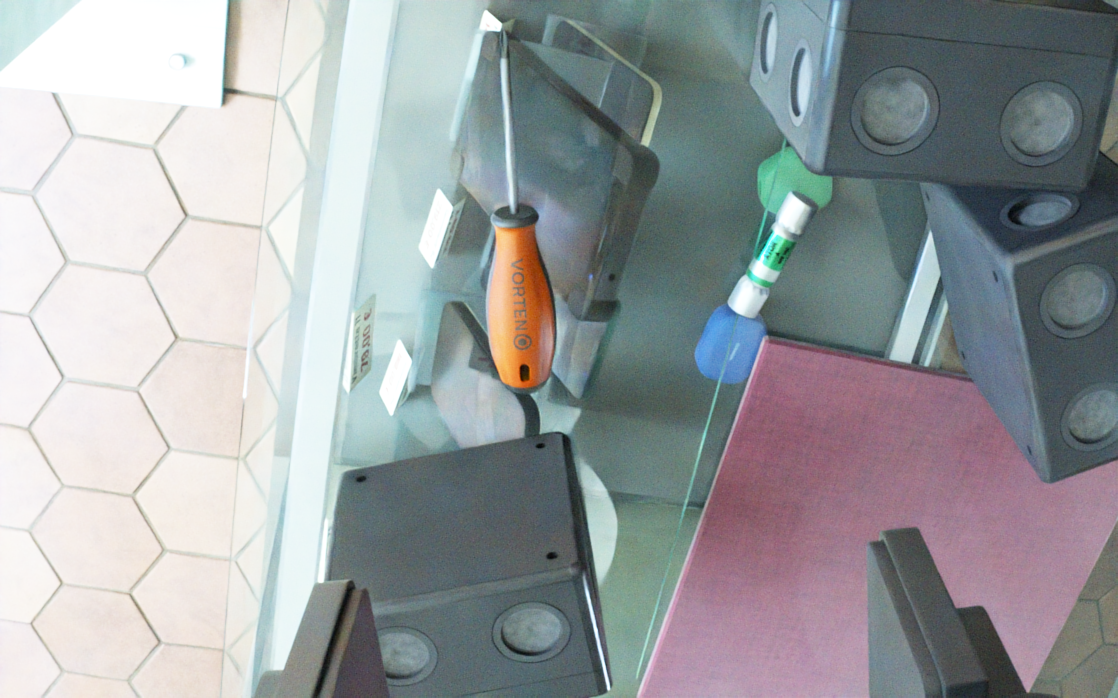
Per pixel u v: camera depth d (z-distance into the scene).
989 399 0.530
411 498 0.530
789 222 0.519
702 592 0.601
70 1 1.218
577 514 0.505
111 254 1.502
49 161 1.445
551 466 0.535
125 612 1.721
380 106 0.505
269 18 1.407
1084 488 0.601
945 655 0.152
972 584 0.618
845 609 0.615
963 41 0.402
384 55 0.496
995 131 0.416
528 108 0.642
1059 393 0.462
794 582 0.604
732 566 0.596
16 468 1.609
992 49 0.404
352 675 0.169
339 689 0.162
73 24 1.371
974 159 0.419
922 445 0.579
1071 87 0.412
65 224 1.479
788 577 0.603
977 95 0.410
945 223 0.504
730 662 0.621
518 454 0.547
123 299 1.528
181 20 1.384
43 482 1.622
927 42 0.401
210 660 1.770
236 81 1.432
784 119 0.446
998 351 0.485
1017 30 0.402
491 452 0.552
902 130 0.415
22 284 1.505
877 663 0.182
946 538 0.604
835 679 0.634
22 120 1.421
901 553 0.175
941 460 0.584
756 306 0.532
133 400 1.586
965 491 0.593
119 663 1.757
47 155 1.442
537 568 0.477
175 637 1.747
